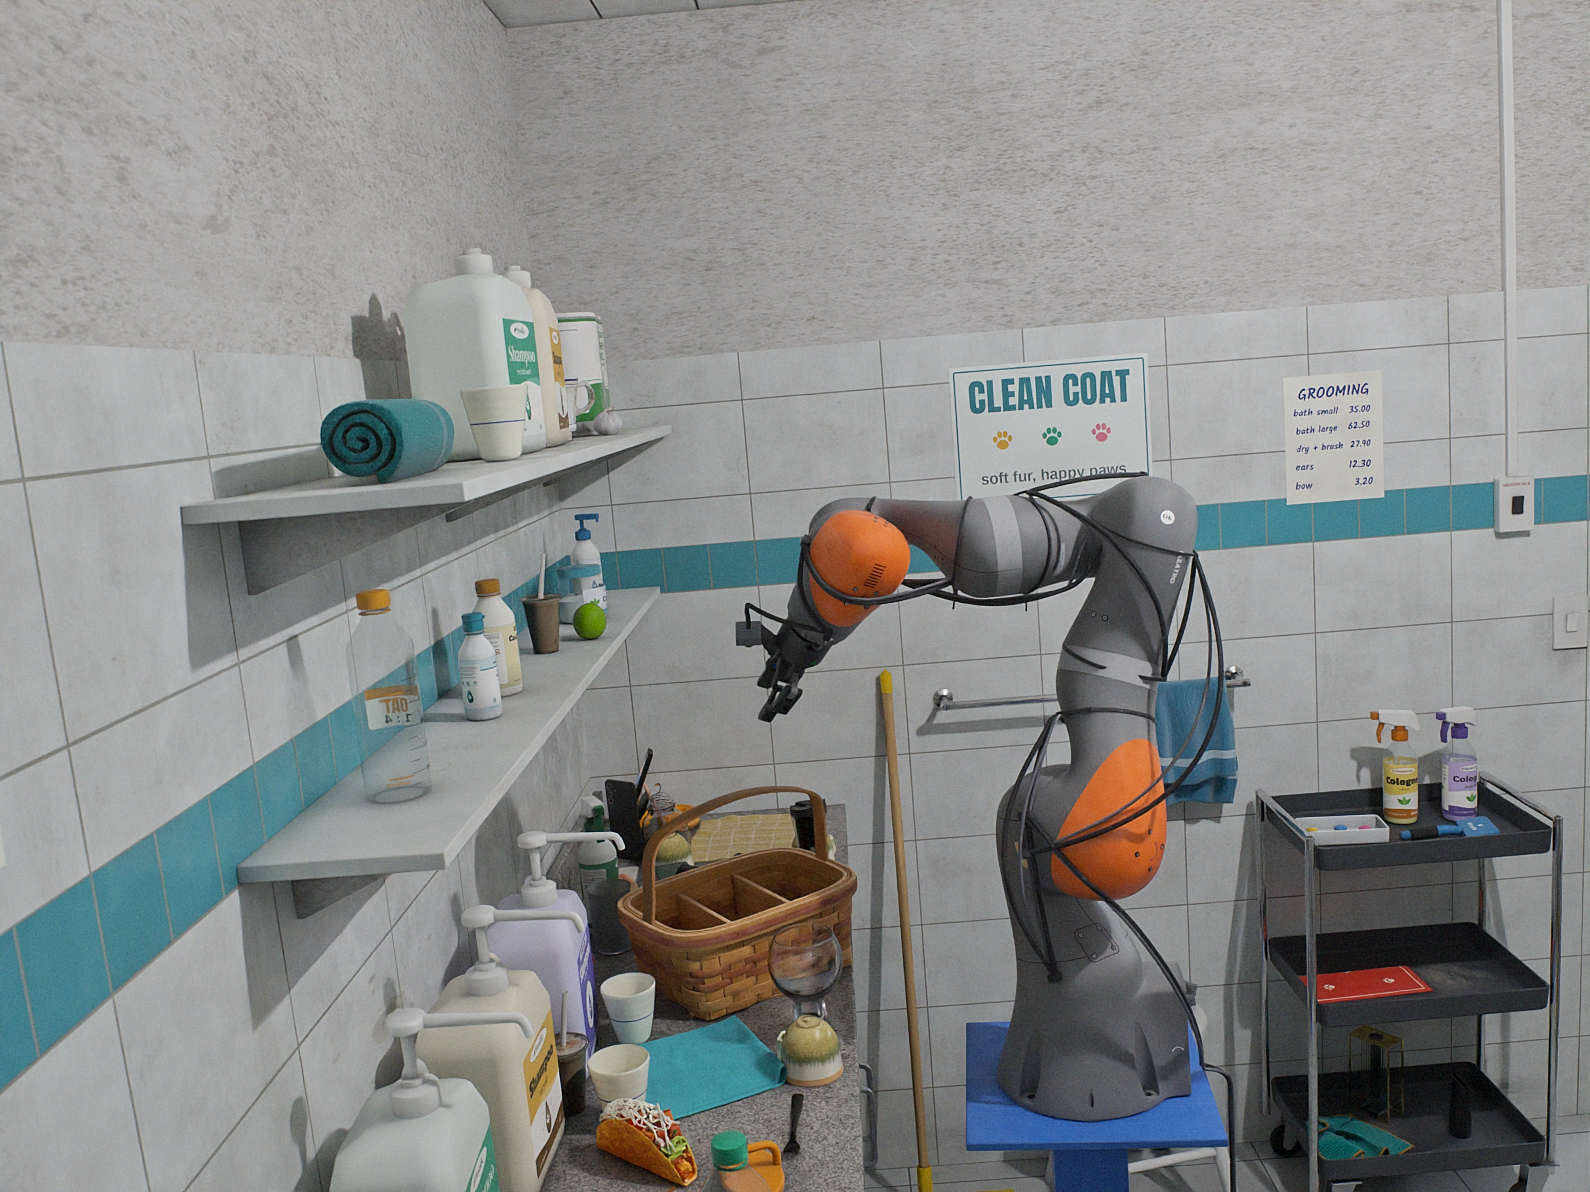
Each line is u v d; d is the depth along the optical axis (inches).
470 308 65.22
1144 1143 66.06
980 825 116.85
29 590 37.58
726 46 107.56
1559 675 113.98
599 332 99.78
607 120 108.60
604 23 107.43
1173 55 107.09
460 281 65.73
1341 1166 105.68
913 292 110.33
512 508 96.10
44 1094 36.25
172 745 45.02
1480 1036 116.93
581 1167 63.82
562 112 108.56
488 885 82.15
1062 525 70.77
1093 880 66.42
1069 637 70.80
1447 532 112.25
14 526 37.10
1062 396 111.00
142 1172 40.79
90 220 42.96
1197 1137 65.87
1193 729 65.54
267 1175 49.21
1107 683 68.65
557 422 76.80
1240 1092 120.36
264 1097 49.57
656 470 112.54
